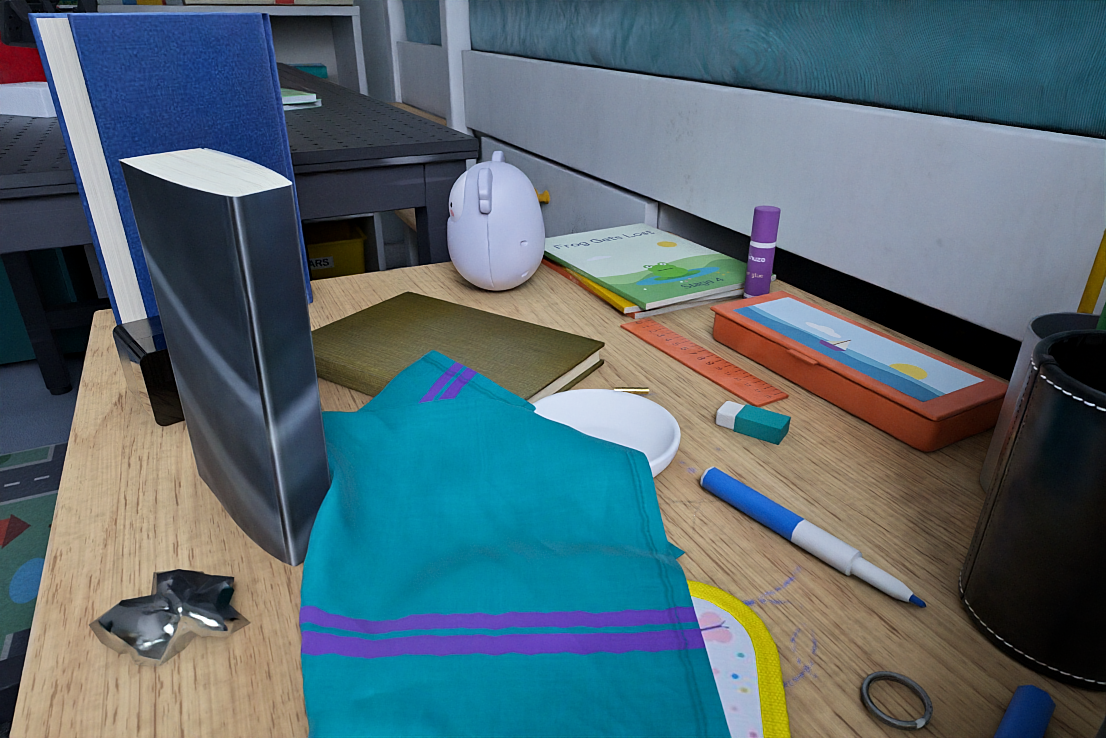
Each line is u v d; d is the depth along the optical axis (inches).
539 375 19.30
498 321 22.60
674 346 22.51
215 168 12.59
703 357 21.81
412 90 63.71
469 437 16.41
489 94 48.32
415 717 10.32
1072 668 11.19
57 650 11.93
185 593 12.32
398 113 38.45
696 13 29.61
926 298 21.50
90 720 10.77
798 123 24.64
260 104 22.19
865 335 20.78
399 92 67.18
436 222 32.31
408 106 64.36
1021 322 19.08
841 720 10.82
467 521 14.63
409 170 30.84
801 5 24.59
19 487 59.61
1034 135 17.91
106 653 11.88
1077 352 11.82
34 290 69.65
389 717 10.28
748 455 17.22
